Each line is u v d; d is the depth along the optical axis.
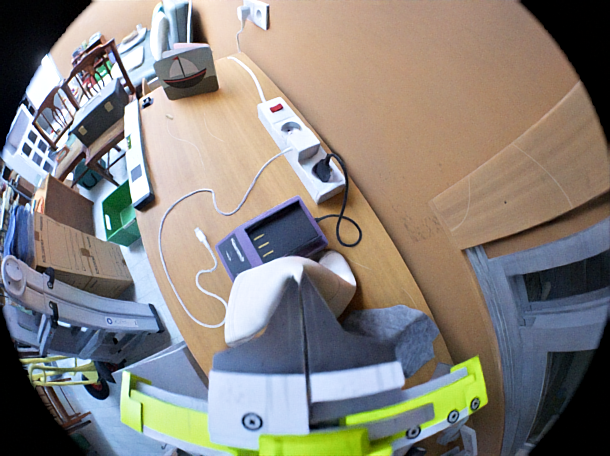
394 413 0.062
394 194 0.357
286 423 0.053
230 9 0.411
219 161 0.389
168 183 0.367
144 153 0.372
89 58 0.341
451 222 0.247
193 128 0.404
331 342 0.082
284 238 0.313
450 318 0.346
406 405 0.064
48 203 0.488
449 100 0.165
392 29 0.155
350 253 0.370
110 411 0.622
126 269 0.959
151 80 0.932
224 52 0.749
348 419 0.062
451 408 0.057
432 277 0.359
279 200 0.381
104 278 0.703
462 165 0.200
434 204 0.266
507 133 0.121
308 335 0.085
